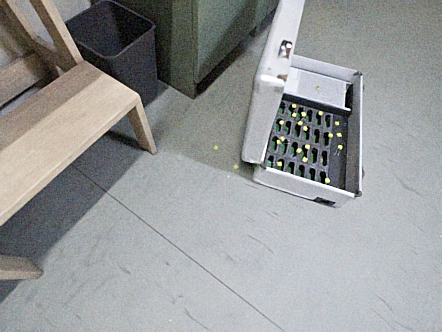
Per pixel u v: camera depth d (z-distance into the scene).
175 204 0.617
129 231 0.579
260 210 0.623
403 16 1.089
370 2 1.129
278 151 0.663
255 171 0.619
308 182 0.561
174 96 0.787
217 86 0.819
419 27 1.055
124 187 0.630
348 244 0.595
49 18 0.420
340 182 0.629
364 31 1.018
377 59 0.936
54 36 0.466
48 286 0.516
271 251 0.576
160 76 0.797
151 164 0.666
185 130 0.726
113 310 0.502
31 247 0.550
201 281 0.537
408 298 0.546
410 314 0.531
